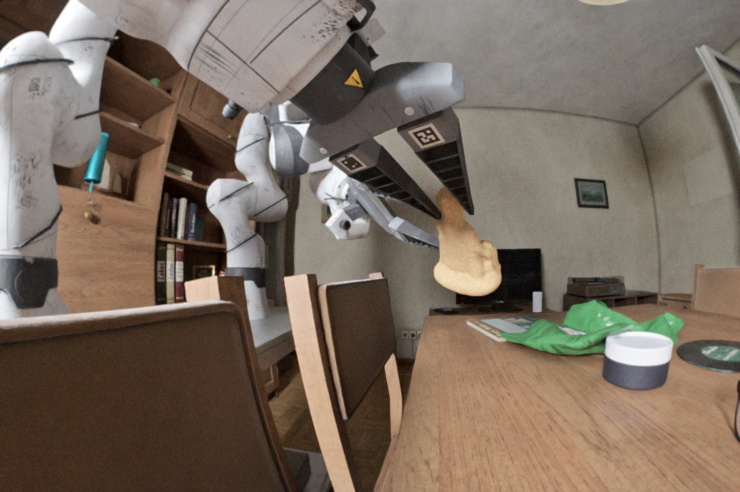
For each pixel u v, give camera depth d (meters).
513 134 2.280
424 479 0.134
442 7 1.185
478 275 0.270
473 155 2.347
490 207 2.300
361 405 1.565
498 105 2.270
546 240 2.190
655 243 1.929
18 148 0.074
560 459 0.128
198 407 0.085
